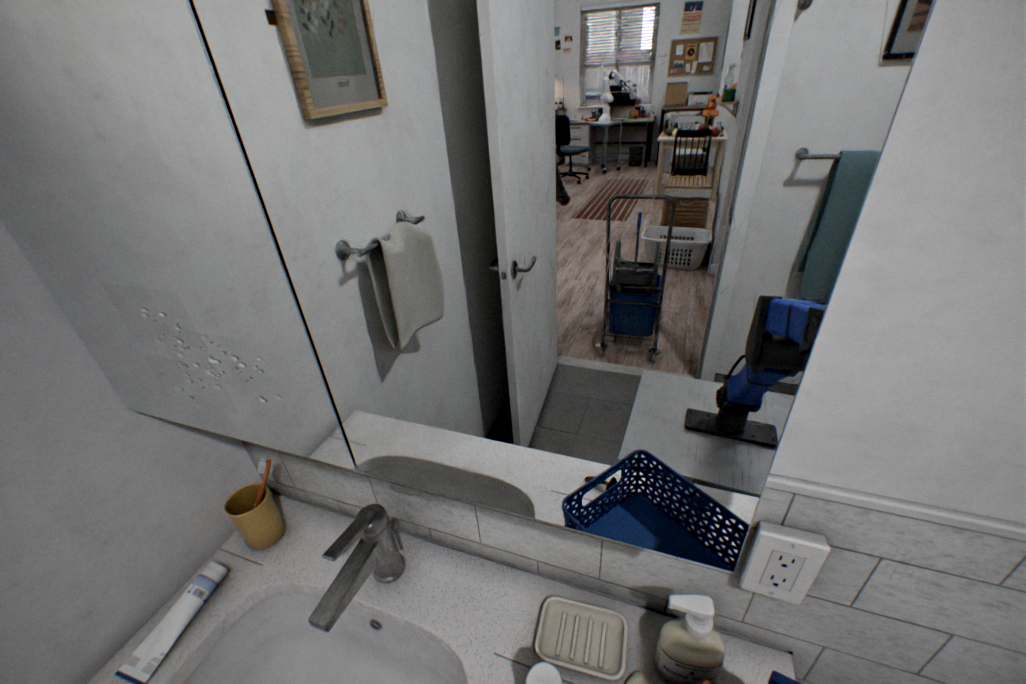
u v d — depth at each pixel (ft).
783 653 2.009
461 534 2.454
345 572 2.116
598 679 1.964
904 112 0.972
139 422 2.199
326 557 1.954
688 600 1.710
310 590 2.446
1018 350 1.131
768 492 1.596
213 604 2.350
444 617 2.226
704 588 1.991
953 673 1.747
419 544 2.581
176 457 2.394
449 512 2.380
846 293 1.198
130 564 2.246
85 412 1.984
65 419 1.920
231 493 2.744
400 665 2.464
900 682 1.876
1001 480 1.317
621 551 2.055
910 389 1.270
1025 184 0.966
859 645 1.844
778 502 1.604
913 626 1.691
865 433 1.385
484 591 2.326
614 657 2.013
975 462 1.315
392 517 2.455
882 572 1.609
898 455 1.385
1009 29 0.860
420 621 2.216
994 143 0.950
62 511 1.953
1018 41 0.864
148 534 2.310
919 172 1.016
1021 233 1.011
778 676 1.376
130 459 2.182
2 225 1.665
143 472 2.247
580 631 2.114
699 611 1.675
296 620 2.589
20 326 1.748
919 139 0.987
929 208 1.044
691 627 1.730
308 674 2.506
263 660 2.503
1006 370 1.164
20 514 1.821
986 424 1.250
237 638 2.388
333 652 2.577
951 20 0.880
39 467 1.859
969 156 0.974
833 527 1.579
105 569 2.142
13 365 1.743
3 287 1.689
